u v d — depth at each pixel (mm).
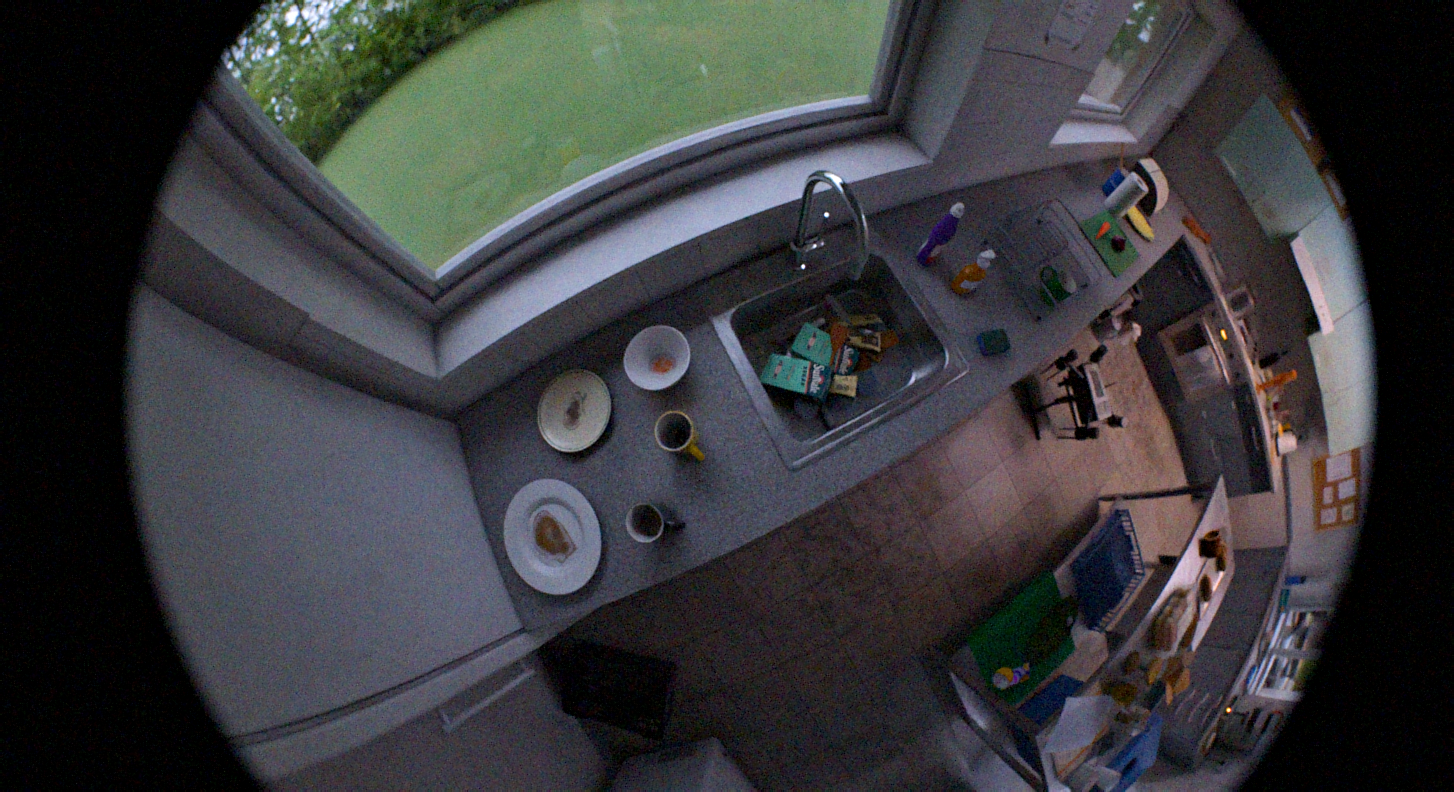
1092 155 1048
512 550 708
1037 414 1701
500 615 631
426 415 693
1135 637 591
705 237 745
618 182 691
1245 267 789
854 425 793
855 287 1059
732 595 1521
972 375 821
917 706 1325
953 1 406
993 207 971
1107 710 521
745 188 765
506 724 879
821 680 1397
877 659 1415
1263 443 725
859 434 786
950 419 794
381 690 245
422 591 456
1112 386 1731
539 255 736
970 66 507
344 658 217
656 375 825
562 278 713
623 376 835
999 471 1630
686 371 835
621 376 835
